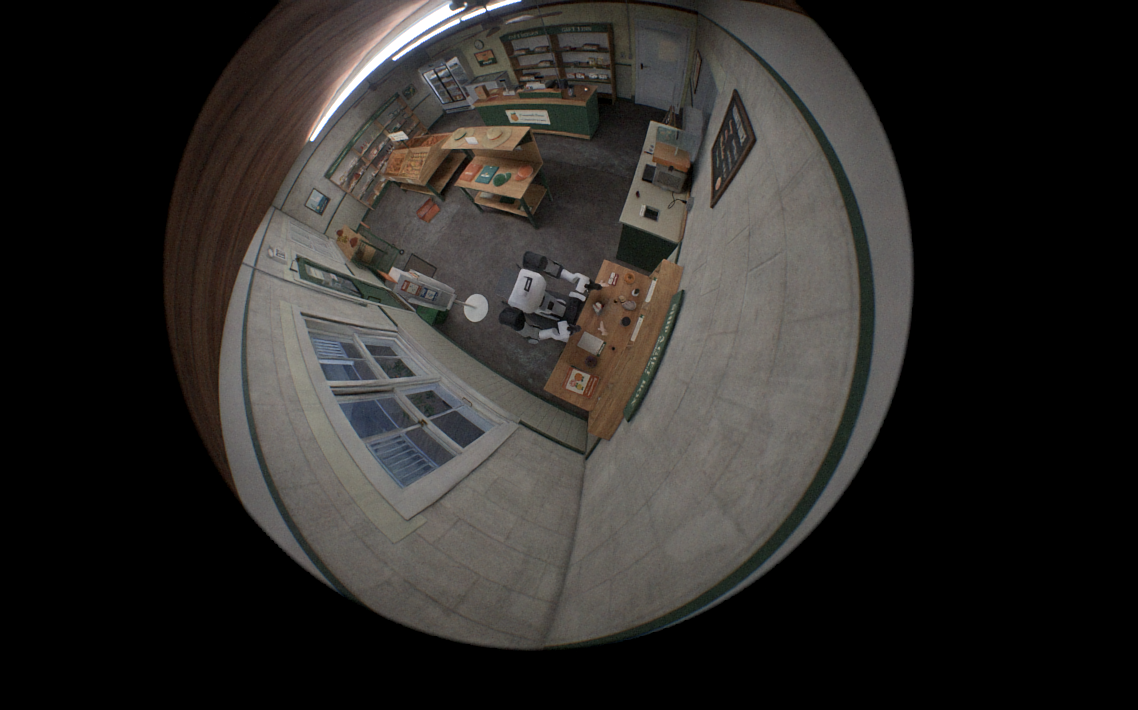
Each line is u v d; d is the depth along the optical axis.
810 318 0.168
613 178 3.022
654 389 0.904
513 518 0.524
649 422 0.734
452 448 0.970
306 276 1.463
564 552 0.353
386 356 1.526
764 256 0.392
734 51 0.398
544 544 0.393
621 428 1.022
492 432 1.258
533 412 1.834
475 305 2.916
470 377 1.991
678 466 0.356
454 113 5.229
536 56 3.228
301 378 0.545
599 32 2.020
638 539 0.218
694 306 0.873
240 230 0.279
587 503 0.659
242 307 0.392
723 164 0.810
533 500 0.687
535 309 1.450
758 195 0.455
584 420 2.068
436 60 3.227
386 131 3.897
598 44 2.390
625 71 2.840
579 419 2.059
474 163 2.756
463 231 3.428
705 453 0.296
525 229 3.121
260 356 0.369
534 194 2.885
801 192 0.221
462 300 3.038
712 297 0.703
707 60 0.997
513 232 3.158
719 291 0.654
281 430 0.230
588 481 0.882
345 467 0.350
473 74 4.169
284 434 0.230
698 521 0.139
